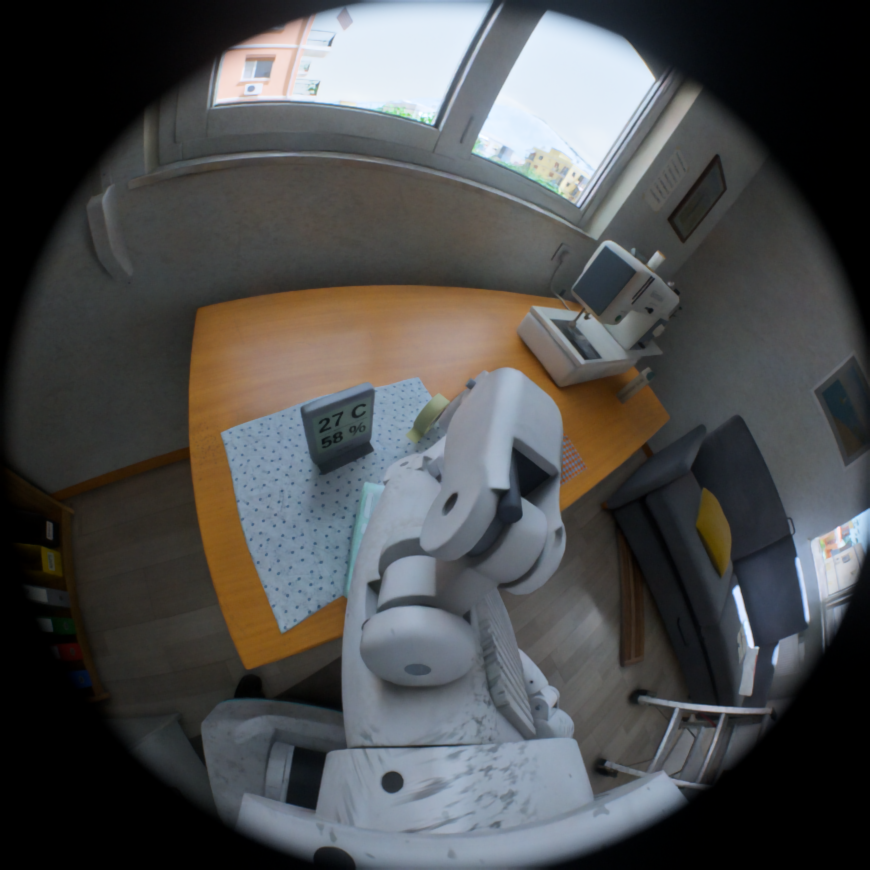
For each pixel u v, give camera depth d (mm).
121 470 654
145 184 175
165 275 357
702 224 907
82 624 329
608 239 874
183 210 279
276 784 205
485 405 51
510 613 995
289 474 295
